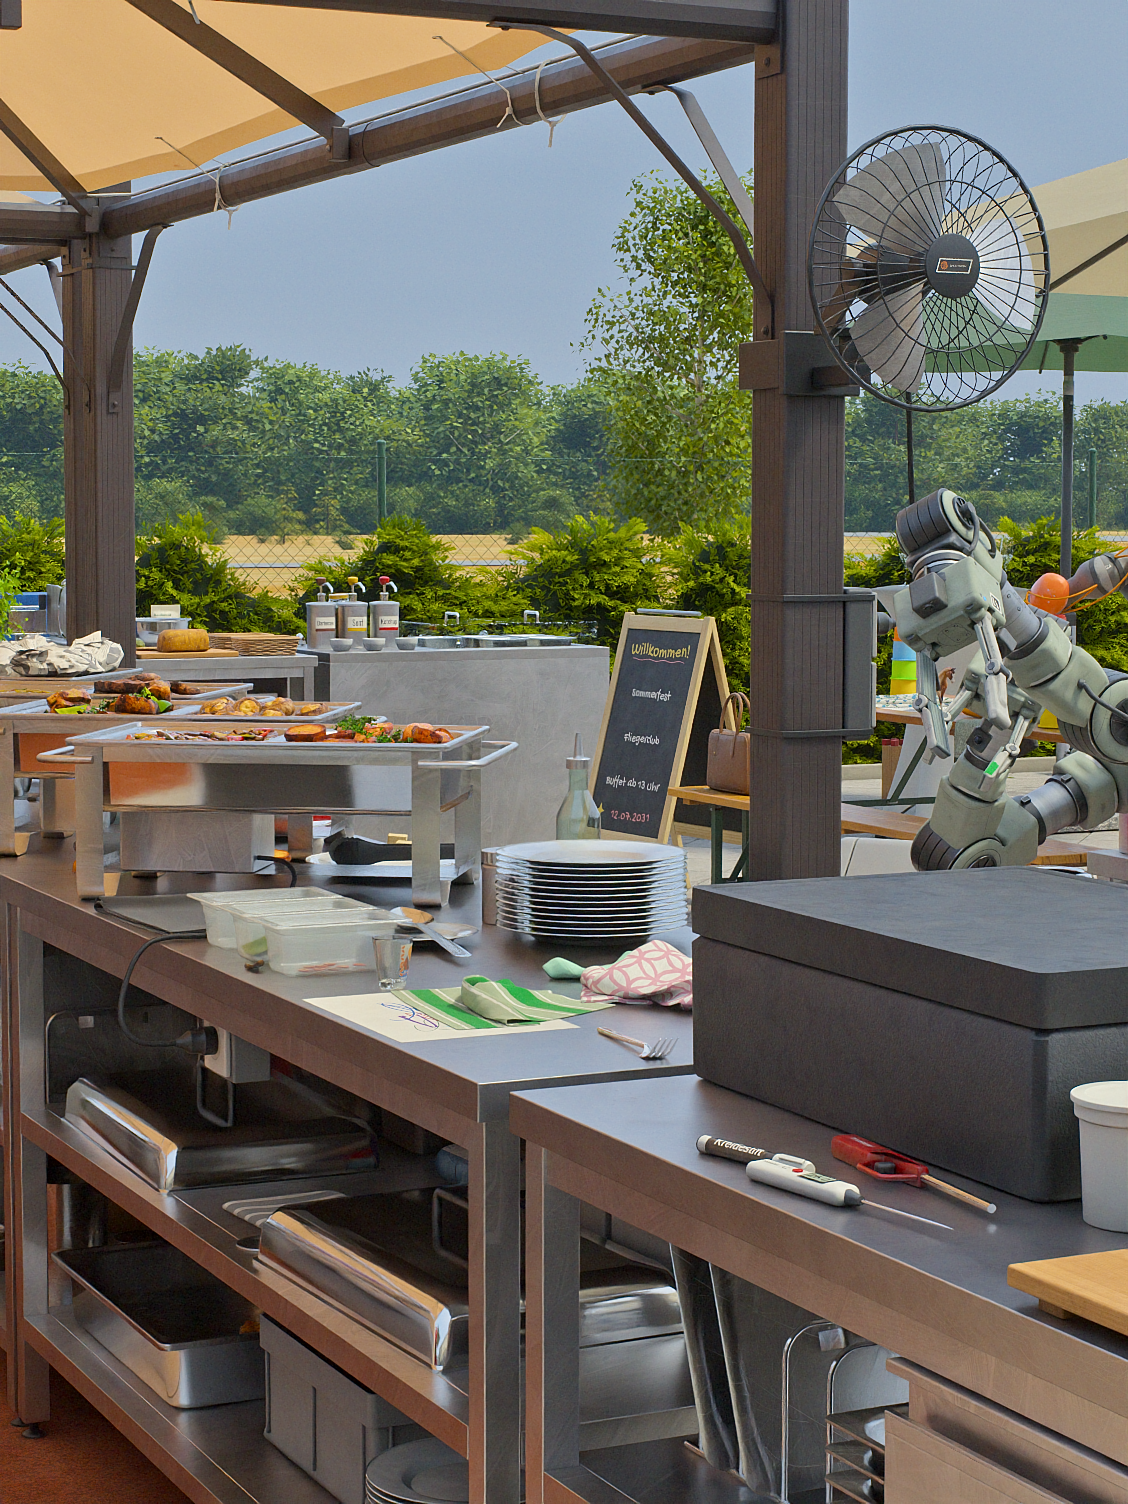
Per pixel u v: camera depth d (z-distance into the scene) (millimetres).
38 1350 4399
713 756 9938
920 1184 2403
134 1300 4436
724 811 10646
